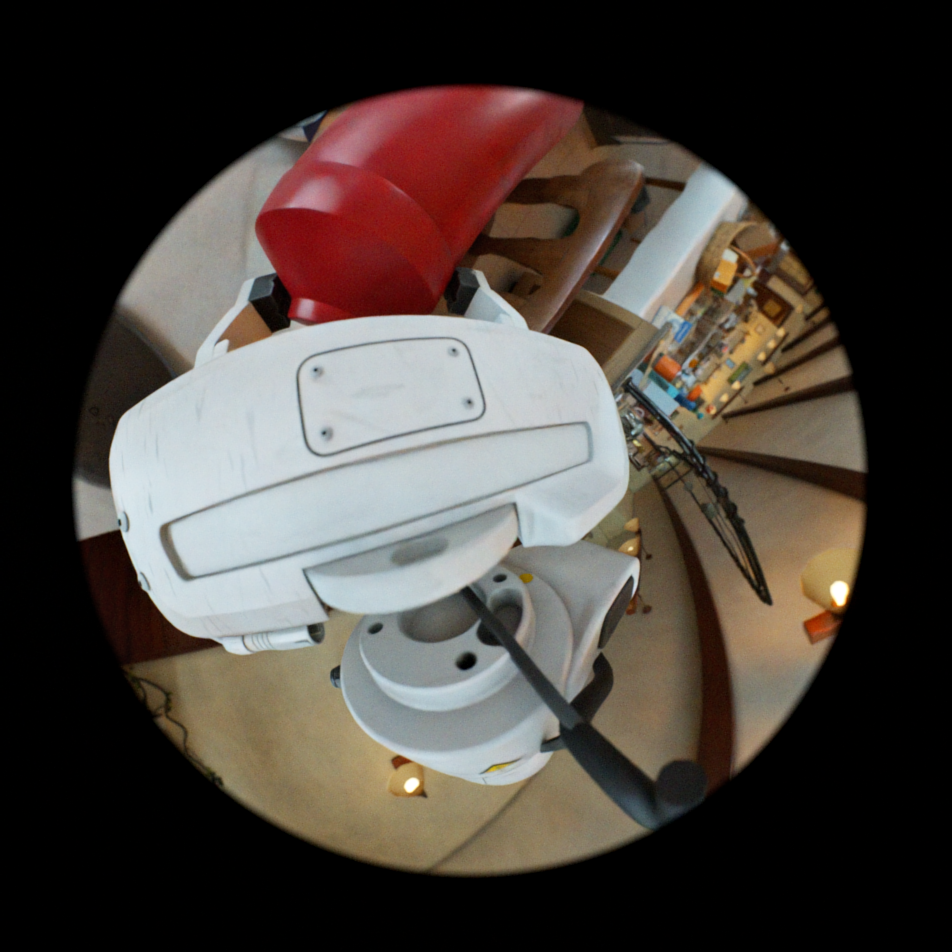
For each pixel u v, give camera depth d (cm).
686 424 360.7
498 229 43.7
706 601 62.4
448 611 6.1
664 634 79.5
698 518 153.7
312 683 40.8
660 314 40.5
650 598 127.9
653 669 61.1
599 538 349.9
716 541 100.3
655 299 34.5
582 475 5.6
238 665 25.5
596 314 49.0
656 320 43.7
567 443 5.9
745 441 132.2
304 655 47.4
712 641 37.6
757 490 75.2
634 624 115.3
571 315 56.3
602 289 91.4
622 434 6.4
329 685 44.1
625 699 55.1
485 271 62.8
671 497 273.5
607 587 5.2
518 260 24.7
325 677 45.8
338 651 57.0
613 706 55.8
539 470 5.3
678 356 294.0
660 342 36.3
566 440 5.9
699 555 111.1
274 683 31.0
